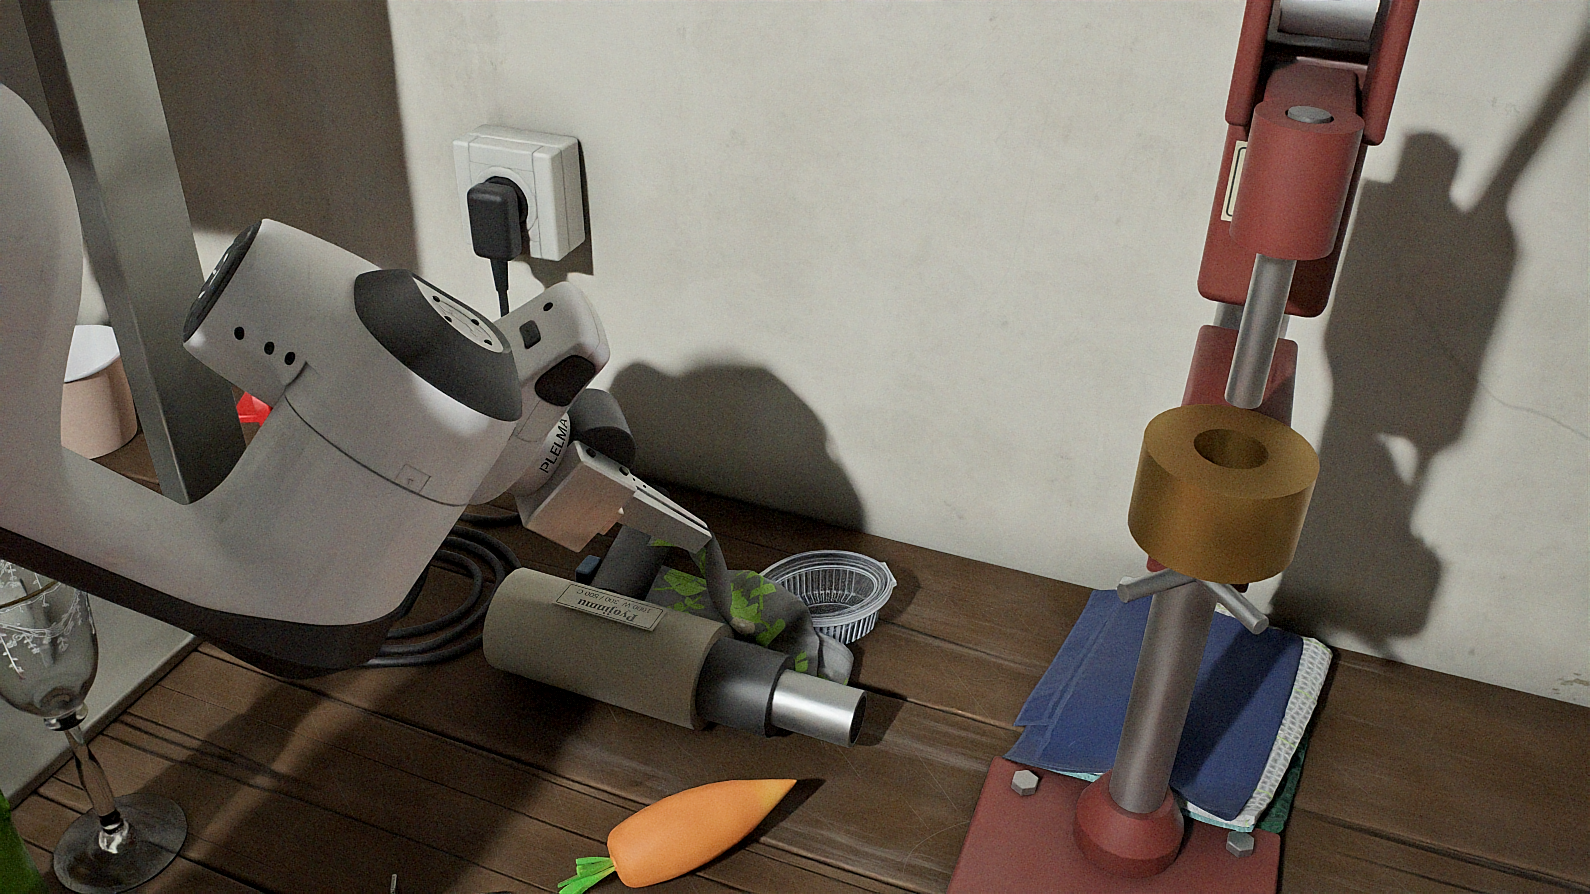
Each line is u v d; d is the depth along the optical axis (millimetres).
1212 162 733
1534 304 704
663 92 843
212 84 987
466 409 532
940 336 860
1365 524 812
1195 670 620
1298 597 858
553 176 861
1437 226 703
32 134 369
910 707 807
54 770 742
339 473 522
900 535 959
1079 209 778
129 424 1050
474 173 881
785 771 760
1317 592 851
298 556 524
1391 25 371
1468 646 829
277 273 561
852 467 943
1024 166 777
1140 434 841
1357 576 834
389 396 520
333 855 700
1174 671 616
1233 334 509
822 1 771
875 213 831
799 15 781
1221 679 782
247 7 936
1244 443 444
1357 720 800
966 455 901
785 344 910
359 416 520
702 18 806
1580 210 670
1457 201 692
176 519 502
